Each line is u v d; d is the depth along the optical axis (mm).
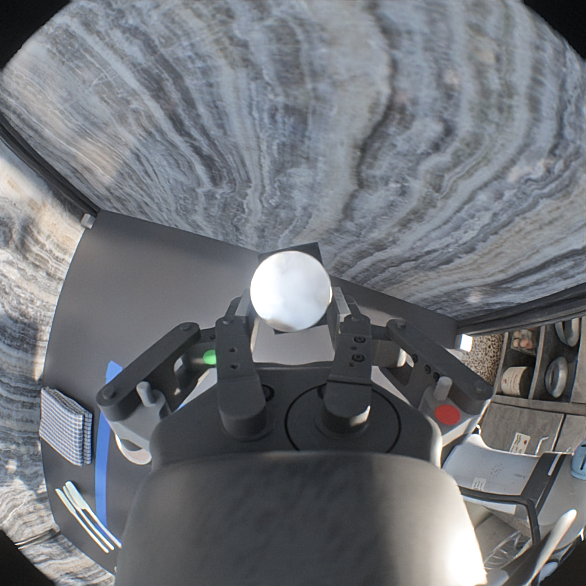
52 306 493
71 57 81
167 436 61
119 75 129
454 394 77
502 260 233
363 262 398
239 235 464
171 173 303
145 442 66
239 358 86
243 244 506
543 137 83
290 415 71
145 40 94
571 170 85
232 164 255
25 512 204
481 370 1234
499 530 558
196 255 522
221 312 500
